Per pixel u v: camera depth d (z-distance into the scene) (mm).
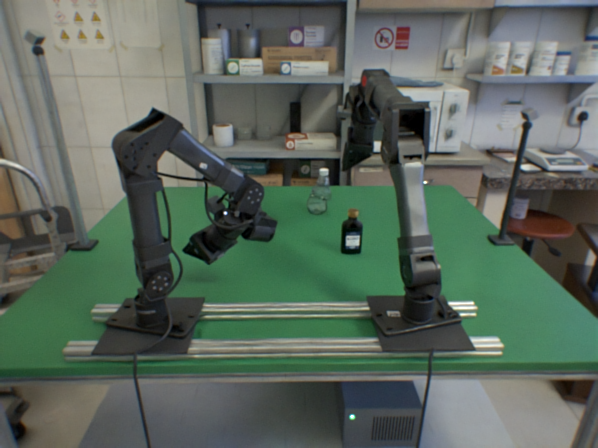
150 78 2324
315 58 2090
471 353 851
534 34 2199
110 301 1035
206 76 1949
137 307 856
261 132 2435
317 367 844
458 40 2216
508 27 2187
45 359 851
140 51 2268
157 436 1346
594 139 2417
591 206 2158
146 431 829
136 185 750
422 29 2197
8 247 2429
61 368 833
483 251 1275
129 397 1490
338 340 856
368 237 1363
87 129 2448
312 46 2087
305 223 1464
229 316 960
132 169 725
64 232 2592
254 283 1109
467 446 1315
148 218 788
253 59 1970
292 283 1109
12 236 2573
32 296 1055
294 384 1543
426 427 1377
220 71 2024
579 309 1008
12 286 2086
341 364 842
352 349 842
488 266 1193
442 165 1941
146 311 854
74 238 2536
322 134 2206
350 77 1936
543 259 2578
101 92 2361
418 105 874
